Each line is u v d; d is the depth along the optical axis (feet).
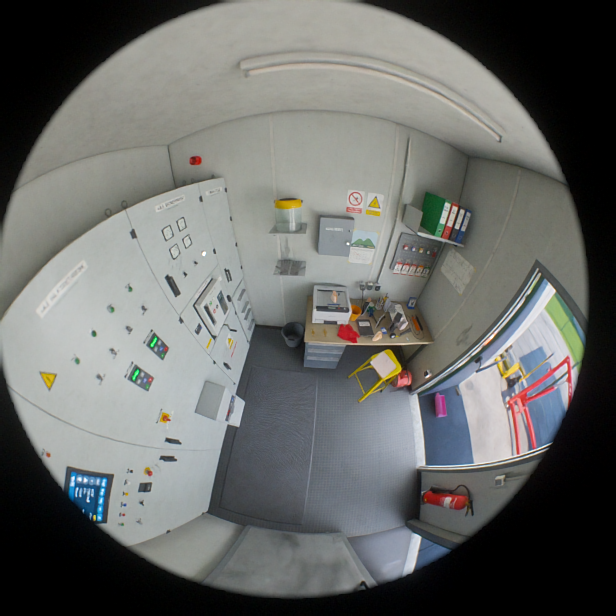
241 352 6.248
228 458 3.817
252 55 0.504
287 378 6.329
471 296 2.869
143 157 2.256
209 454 3.156
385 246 4.592
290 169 3.518
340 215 4.214
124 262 1.518
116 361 1.340
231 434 4.538
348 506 2.345
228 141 3.001
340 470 3.478
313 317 5.195
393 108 1.473
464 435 2.899
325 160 3.243
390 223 4.064
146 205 1.692
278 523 1.993
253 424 4.891
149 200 1.719
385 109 1.623
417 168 2.773
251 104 1.882
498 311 1.871
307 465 3.730
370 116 2.178
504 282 1.697
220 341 4.578
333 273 5.595
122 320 1.526
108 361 1.205
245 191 4.020
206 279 3.762
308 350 5.331
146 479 0.975
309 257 5.299
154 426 1.727
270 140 2.992
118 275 1.439
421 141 2.212
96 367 0.993
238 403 4.247
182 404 2.641
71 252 0.680
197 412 2.991
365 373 6.257
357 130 2.536
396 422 4.451
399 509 1.701
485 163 1.364
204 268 3.634
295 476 3.432
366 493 2.612
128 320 1.636
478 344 2.416
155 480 1.136
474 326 2.665
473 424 3.032
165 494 1.119
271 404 5.509
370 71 0.577
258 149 3.180
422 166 2.682
